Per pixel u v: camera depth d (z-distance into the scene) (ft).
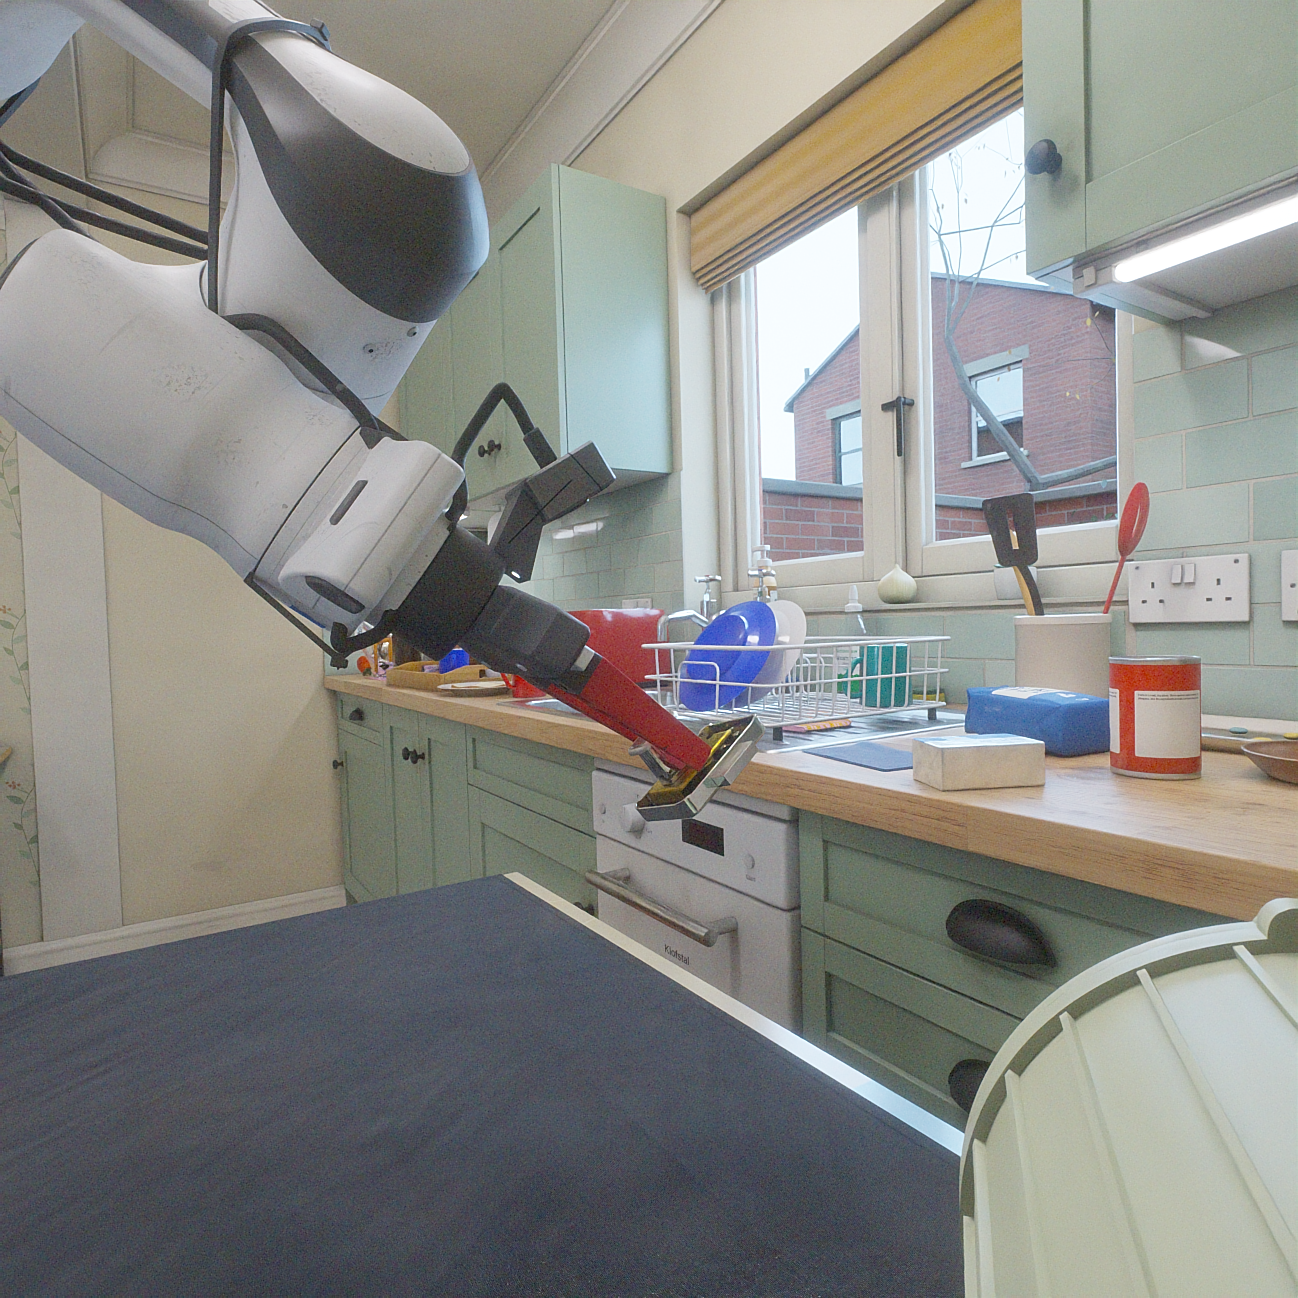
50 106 6.466
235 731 8.935
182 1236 1.176
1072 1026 0.500
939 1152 1.312
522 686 5.816
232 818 8.929
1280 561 3.274
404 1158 1.335
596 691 1.233
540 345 6.575
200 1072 1.616
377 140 1.022
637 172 7.152
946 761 2.363
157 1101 1.519
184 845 8.682
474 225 1.144
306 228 1.044
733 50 6.003
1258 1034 0.405
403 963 2.115
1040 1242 0.386
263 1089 1.549
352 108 1.021
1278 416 3.259
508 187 9.064
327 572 0.945
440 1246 1.143
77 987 2.026
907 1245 1.120
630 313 6.622
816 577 6.104
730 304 6.827
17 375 0.965
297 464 1.052
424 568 1.151
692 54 6.419
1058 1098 0.462
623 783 3.903
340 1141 1.385
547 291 6.372
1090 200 2.829
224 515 1.058
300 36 1.107
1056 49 2.907
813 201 5.587
